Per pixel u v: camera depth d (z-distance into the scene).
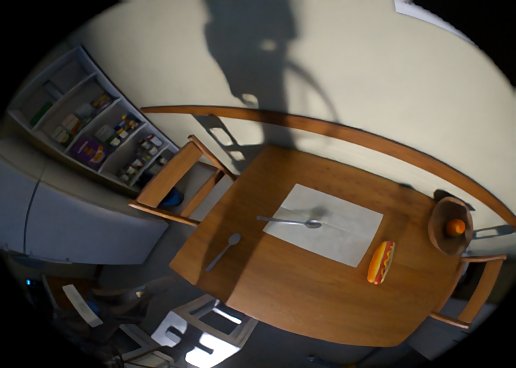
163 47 0.231
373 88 0.208
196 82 0.394
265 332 0.705
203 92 0.441
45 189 0.291
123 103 0.729
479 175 0.176
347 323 0.248
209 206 1.332
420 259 0.298
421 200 0.388
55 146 0.415
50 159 0.455
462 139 0.161
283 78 0.285
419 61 0.092
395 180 0.437
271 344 0.621
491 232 0.211
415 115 0.205
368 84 0.205
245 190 0.519
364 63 0.162
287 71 0.259
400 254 0.328
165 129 1.011
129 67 0.346
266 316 0.305
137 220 0.931
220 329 0.744
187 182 1.510
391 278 0.297
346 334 0.221
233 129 0.629
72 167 0.705
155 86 0.476
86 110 0.546
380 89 0.201
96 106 0.602
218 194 1.377
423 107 0.176
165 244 1.210
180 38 0.194
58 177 0.446
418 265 0.291
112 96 0.663
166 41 0.203
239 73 0.310
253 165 0.565
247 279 0.376
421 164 0.295
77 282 0.682
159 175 0.432
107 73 0.402
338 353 0.442
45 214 0.297
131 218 0.878
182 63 0.307
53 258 0.298
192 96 0.485
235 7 0.087
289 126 0.441
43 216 0.283
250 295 0.349
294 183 0.503
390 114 0.244
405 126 0.247
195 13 0.099
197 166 1.594
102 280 1.040
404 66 0.122
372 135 0.320
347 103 0.280
